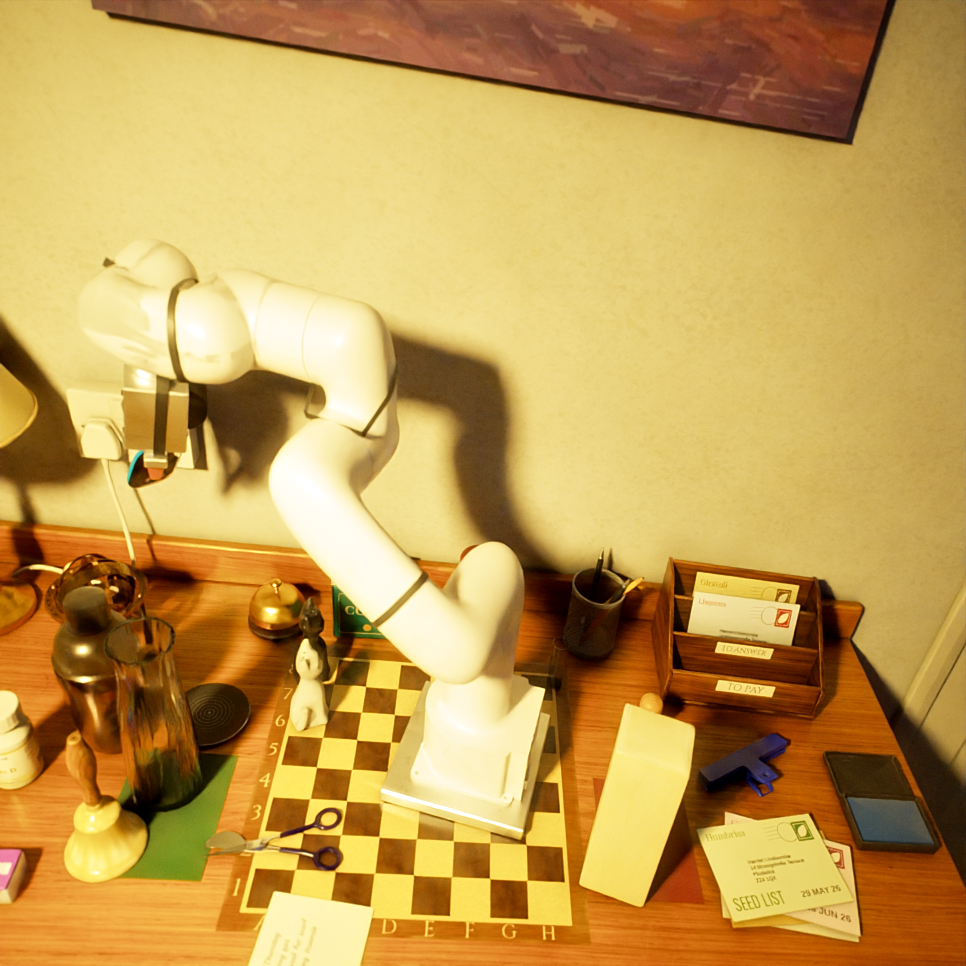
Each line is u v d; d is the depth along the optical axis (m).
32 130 0.886
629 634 1.267
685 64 0.859
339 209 0.947
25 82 0.861
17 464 1.111
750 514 1.217
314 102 0.885
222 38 0.848
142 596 1.039
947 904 0.984
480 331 1.038
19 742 0.884
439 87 0.882
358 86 0.878
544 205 0.956
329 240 0.966
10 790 0.910
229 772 0.970
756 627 1.196
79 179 0.916
